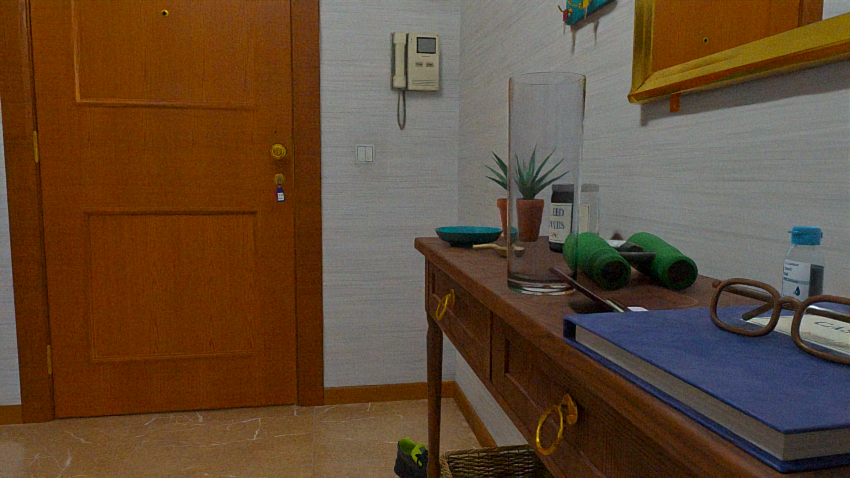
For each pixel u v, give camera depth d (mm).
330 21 2218
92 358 2195
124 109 2129
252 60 2182
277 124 2226
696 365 356
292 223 2274
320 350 2326
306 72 2207
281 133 2232
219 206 2221
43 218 2120
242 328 2290
